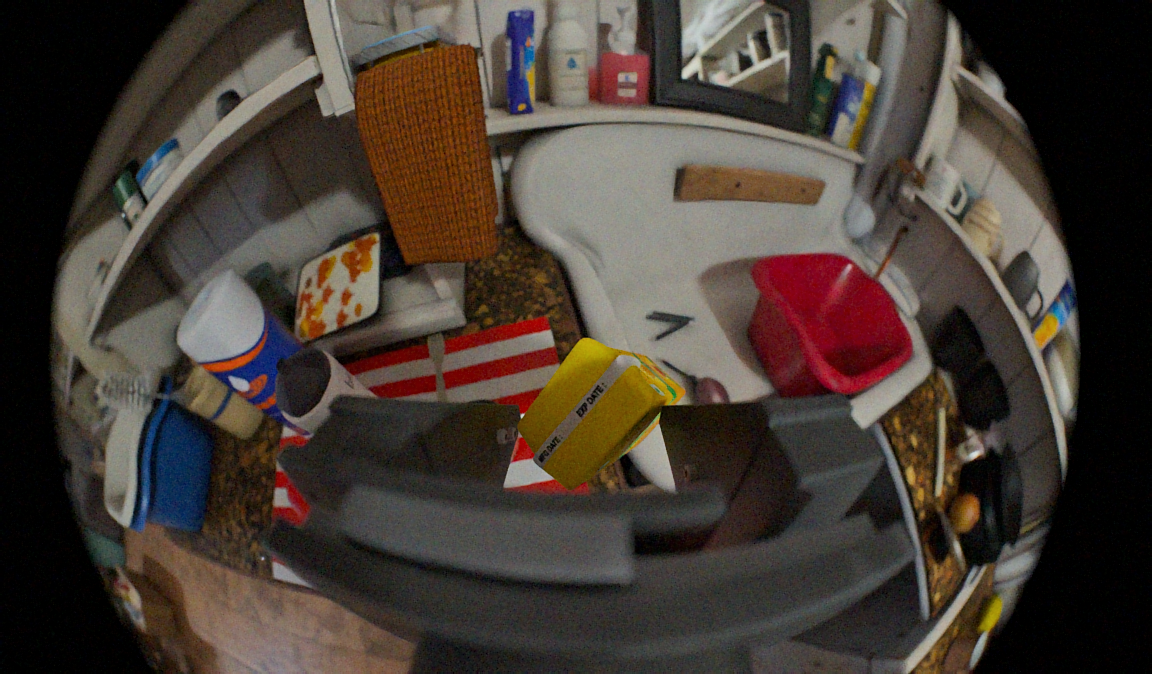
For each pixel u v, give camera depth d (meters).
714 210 0.542
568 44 0.286
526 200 0.458
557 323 0.445
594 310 0.447
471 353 0.421
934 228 0.319
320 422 0.174
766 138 0.411
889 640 0.161
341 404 0.057
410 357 0.422
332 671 0.603
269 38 0.131
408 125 0.146
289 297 0.385
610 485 0.317
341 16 0.086
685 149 0.434
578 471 0.121
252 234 0.400
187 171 0.090
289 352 0.276
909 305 0.407
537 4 0.265
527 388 0.387
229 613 0.577
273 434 0.351
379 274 0.394
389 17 0.162
